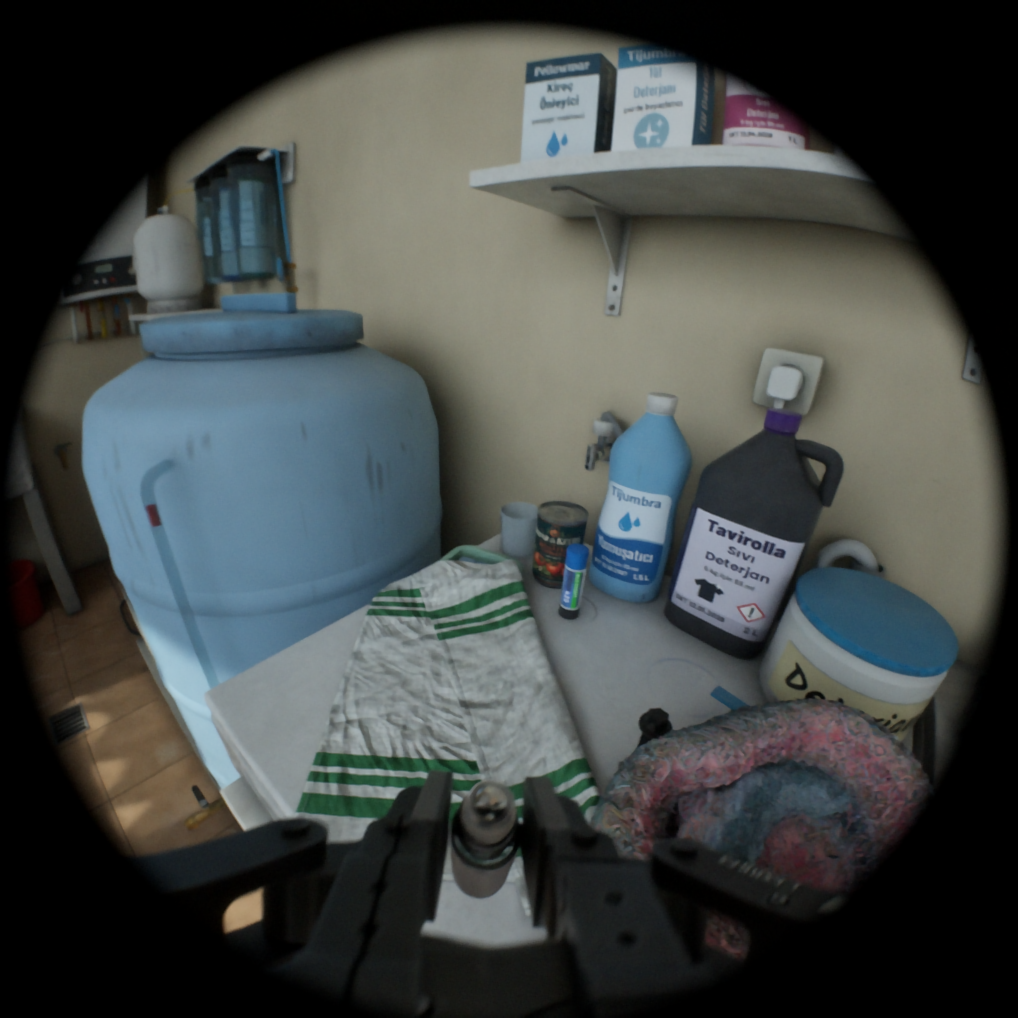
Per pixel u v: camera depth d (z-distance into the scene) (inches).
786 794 11.00
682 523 26.50
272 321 21.27
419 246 32.08
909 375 16.99
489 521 37.27
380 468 23.76
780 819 10.87
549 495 32.26
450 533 41.22
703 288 21.39
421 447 26.82
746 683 17.94
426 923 9.98
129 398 19.42
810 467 16.36
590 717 16.19
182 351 20.69
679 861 2.83
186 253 50.50
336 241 37.86
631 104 16.45
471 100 25.13
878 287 16.59
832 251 17.25
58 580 61.45
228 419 19.13
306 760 13.84
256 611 22.66
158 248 47.79
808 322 18.97
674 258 21.73
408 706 16.11
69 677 53.01
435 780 4.40
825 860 9.99
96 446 19.58
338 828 11.93
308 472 21.07
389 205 32.52
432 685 17.07
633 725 15.93
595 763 14.48
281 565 22.18
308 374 22.15
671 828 10.72
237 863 2.33
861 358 18.06
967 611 17.86
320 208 37.78
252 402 19.74
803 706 10.76
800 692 15.17
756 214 18.08
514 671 17.84
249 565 21.55
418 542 28.56
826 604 15.17
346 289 39.15
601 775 14.09
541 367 29.10
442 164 28.27
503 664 18.22
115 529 21.00
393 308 36.08
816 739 10.91
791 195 14.18
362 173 33.11
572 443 29.55
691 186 15.52
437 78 25.85
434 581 22.36
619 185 16.70
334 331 24.09
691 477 25.22
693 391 23.55
